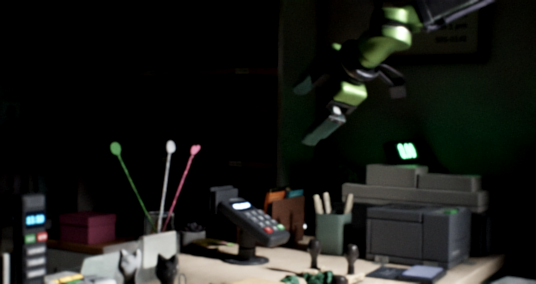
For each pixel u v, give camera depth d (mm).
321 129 1115
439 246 1484
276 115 2290
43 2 2943
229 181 2451
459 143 2058
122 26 2686
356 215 1789
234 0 2418
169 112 2513
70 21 2865
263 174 2378
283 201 1738
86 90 2562
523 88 1961
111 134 2553
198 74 2257
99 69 2613
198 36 2439
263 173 2378
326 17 2269
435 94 2091
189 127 2471
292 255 1622
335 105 1091
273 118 2297
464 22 2031
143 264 1318
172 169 2580
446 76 2072
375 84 2188
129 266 1044
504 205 1814
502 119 1993
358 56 1049
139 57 2574
